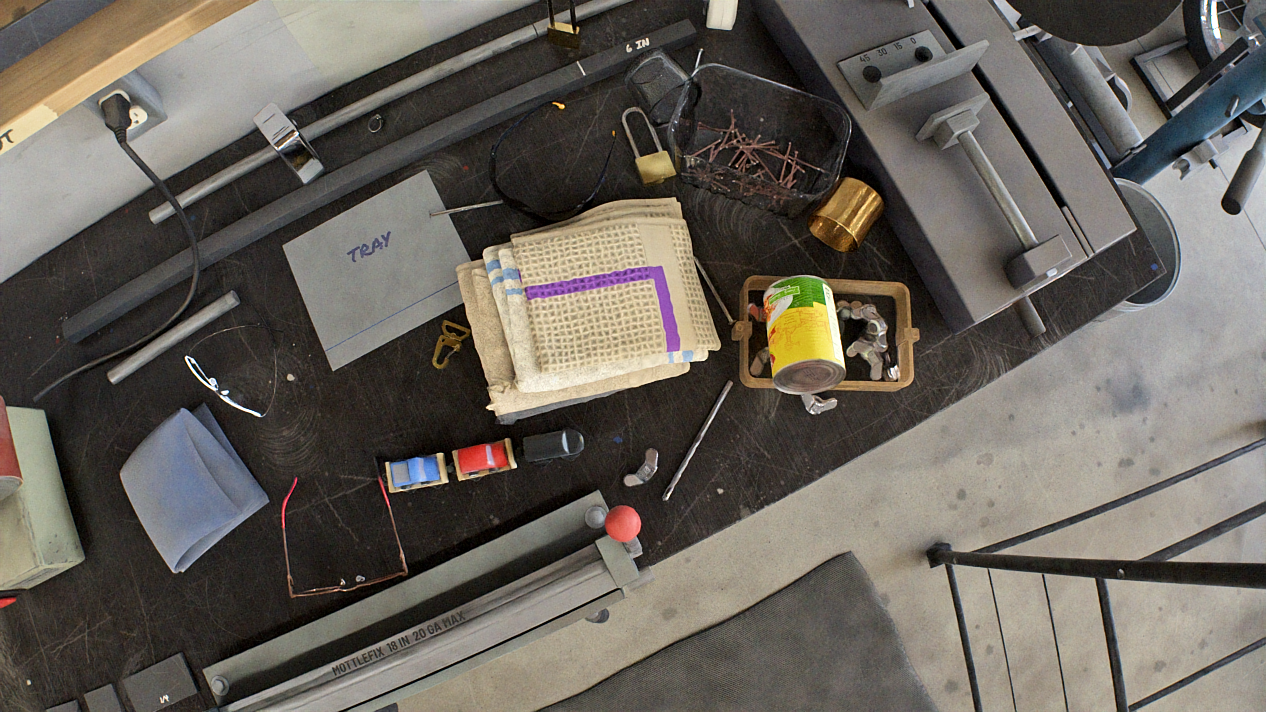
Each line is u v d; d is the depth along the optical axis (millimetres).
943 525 1695
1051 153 836
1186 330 1810
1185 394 1770
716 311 864
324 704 711
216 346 847
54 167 752
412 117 913
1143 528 1693
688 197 894
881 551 1681
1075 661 1621
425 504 813
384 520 808
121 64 361
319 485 815
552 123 913
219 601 782
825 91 871
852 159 889
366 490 815
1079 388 1770
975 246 807
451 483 818
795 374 773
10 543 705
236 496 804
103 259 869
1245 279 1848
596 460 826
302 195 862
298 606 785
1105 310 873
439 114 914
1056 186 828
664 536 810
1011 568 1241
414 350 849
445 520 809
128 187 868
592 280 812
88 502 801
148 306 856
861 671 1616
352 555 799
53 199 797
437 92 921
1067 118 848
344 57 879
